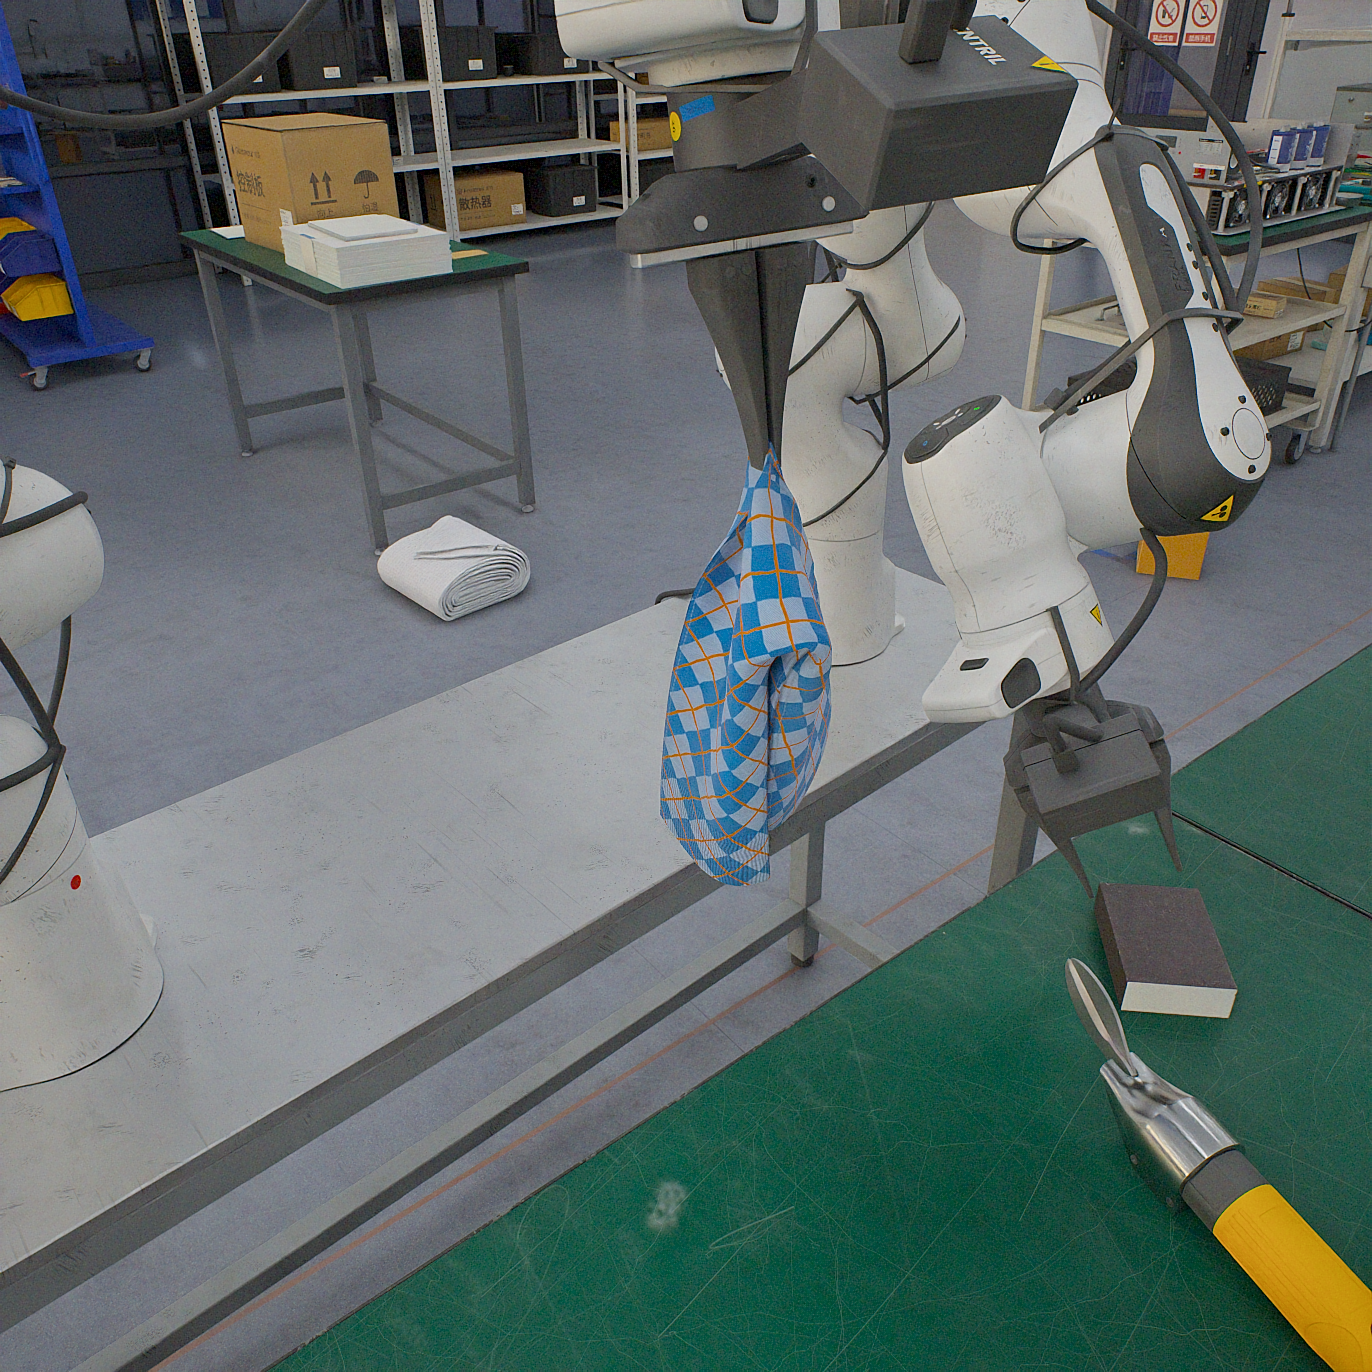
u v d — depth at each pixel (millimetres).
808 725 554
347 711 2606
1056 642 705
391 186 3370
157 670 2782
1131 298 694
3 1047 766
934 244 7265
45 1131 750
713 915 2008
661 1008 1656
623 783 1070
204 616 3023
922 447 715
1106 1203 641
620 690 1213
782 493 512
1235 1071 717
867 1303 595
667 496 3690
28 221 4999
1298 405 3740
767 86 420
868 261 1036
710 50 415
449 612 2960
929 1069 723
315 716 2590
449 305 6051
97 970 793
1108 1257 614
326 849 994
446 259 3091
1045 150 346
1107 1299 594
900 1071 722
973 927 832
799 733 555
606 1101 1674
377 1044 807
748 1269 612
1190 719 2516
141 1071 790
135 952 835
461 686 1226
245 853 991
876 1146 675
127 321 5871
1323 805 948
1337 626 2868
